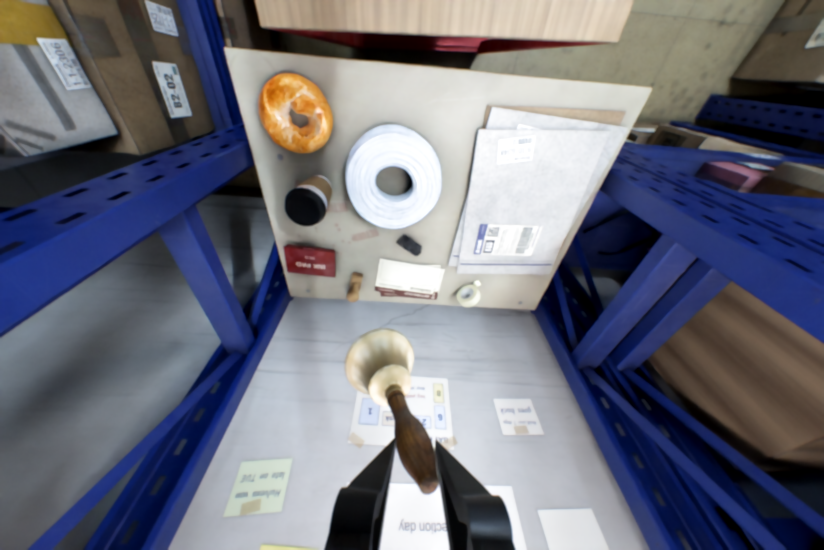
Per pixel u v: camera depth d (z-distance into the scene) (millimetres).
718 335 482
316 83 415
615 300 487
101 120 422
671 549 358
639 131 1007
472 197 512
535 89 419
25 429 500
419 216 490
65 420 517
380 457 170
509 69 1099
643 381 543
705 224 339
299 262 608
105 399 551
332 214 552
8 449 475
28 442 485
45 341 643
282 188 518
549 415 594
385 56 1074
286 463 488
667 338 521
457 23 343
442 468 172
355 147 444
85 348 636
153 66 489
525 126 440
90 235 239
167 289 804
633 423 507
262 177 505
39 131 351
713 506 431
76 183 822
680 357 543
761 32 1027
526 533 440
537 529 444
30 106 340
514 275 651
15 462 462
